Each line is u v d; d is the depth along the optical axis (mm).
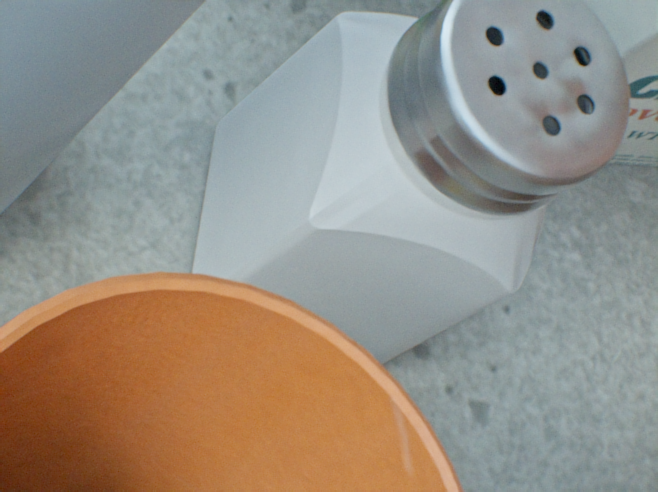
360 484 277
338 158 341
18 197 380
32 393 280
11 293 373
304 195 347
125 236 388
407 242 343
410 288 362
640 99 414
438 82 318
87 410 292
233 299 257
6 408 281
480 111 318
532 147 320
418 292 363
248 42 417
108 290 248
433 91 319
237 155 386
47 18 254
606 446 428
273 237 355
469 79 319
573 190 447
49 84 276
